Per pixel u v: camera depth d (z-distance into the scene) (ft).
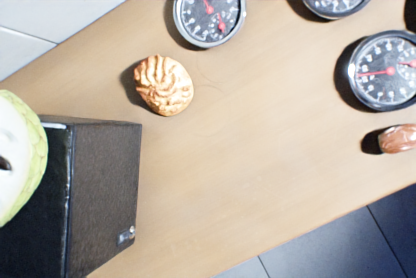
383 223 3.974
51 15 1.503
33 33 1.558
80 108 1.689
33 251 1.215
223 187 1.582
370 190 1.475
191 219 1.613
